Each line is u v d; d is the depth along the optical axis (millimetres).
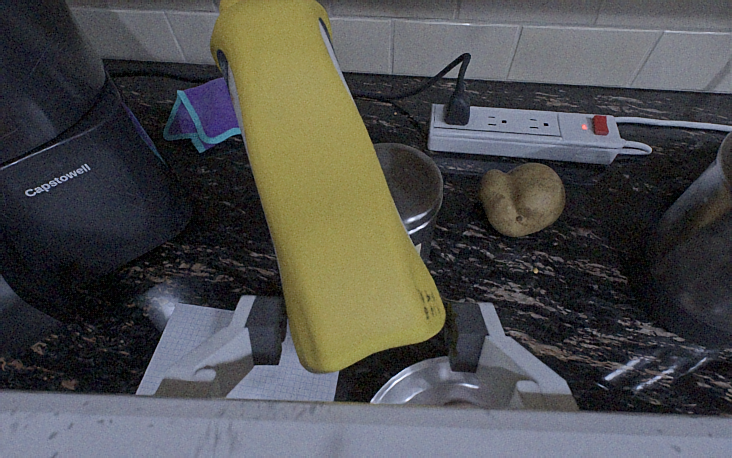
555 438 84
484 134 441
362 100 538
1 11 220
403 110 522
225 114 502
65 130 277
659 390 315
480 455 81
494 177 389
